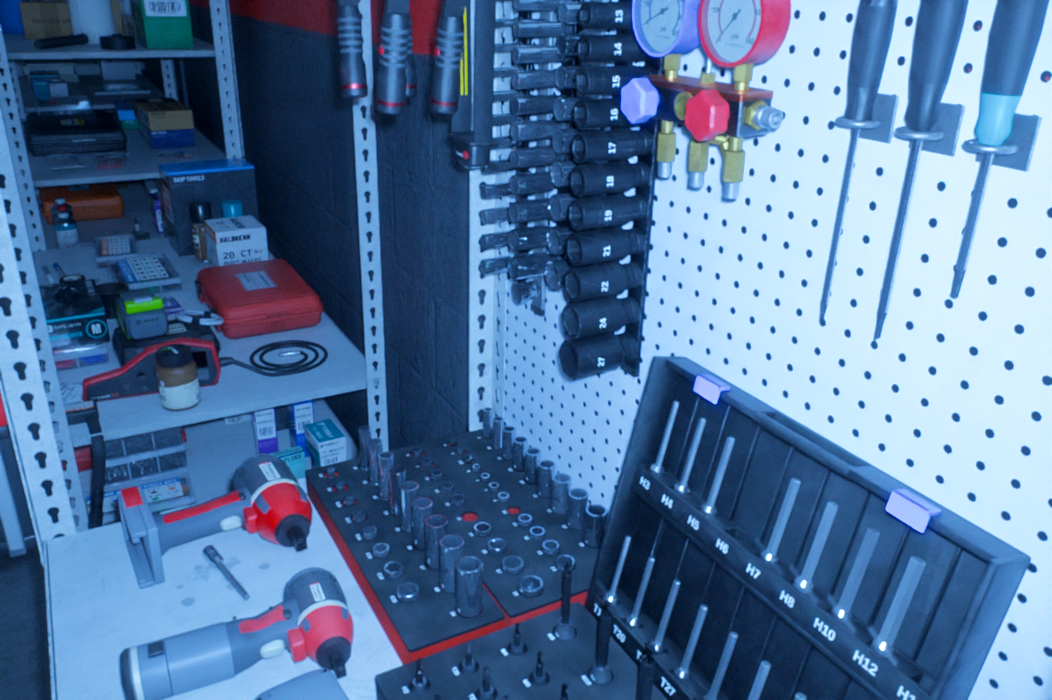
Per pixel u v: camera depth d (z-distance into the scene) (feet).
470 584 2.767
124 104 10.781
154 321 5.502
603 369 2.915
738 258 2.483
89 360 5.657
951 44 1.720
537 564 3.089
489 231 3.805
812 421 2.331
